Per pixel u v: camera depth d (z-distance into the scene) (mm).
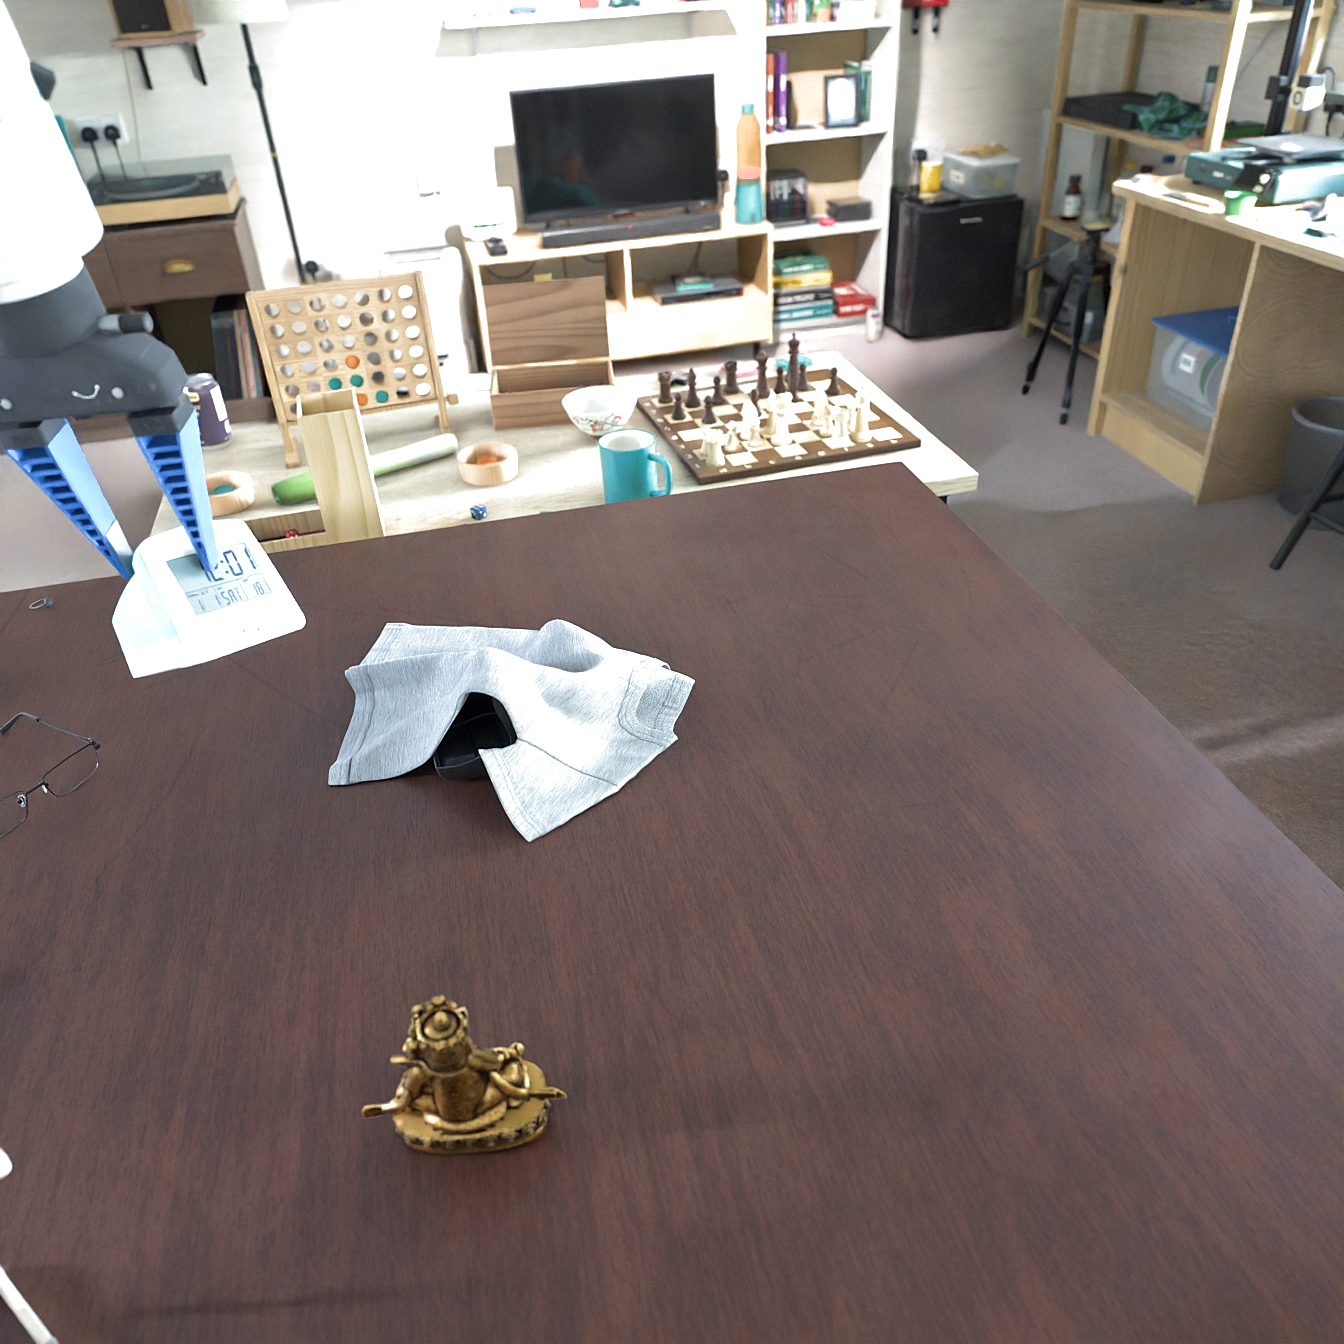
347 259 4176
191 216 3604
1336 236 2535
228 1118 686
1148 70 3891
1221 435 3011
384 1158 658
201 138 3851
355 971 778
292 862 874
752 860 850
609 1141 660
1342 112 3061
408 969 777
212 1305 592
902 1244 601
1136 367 3456
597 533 1317
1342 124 3144
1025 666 1045
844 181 4427
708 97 3872
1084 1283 579
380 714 1025
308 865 870
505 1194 636
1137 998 726
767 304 4148
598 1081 695
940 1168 635
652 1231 613
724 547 1272
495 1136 647
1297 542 2922
